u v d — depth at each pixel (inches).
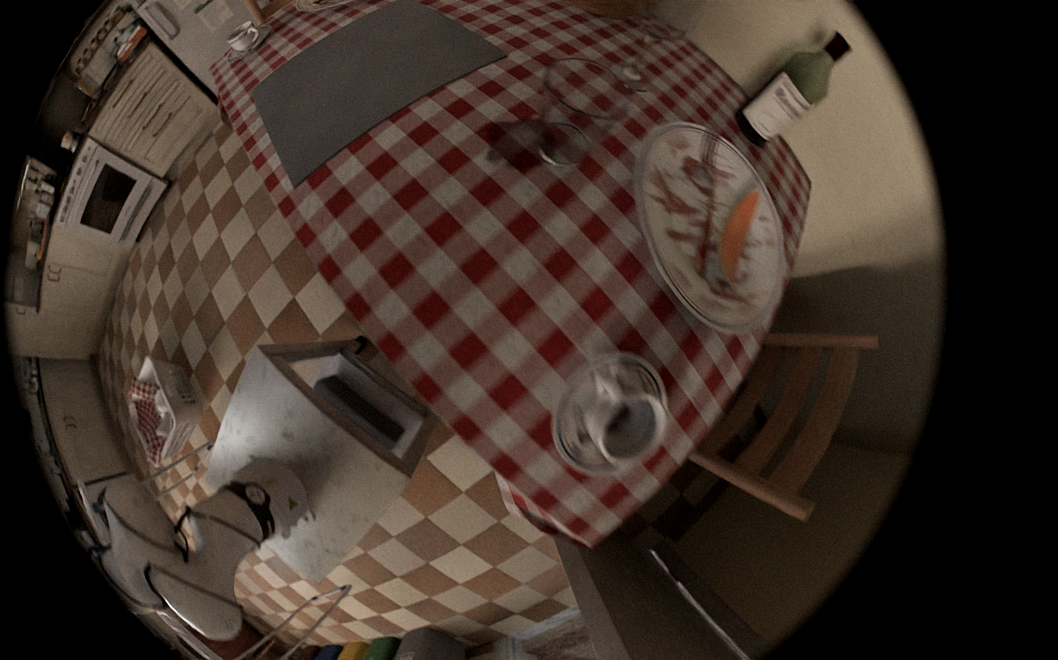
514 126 11.27
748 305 9.43
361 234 10.67
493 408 9.76
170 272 41.89
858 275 9.59
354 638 29.15
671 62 12.20
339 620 30.43
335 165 11.14
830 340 9.95
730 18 8.52
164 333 39.94
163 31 13.98
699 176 10.75
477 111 11.40
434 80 11.56
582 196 10.80
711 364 9.78
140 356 39.09
